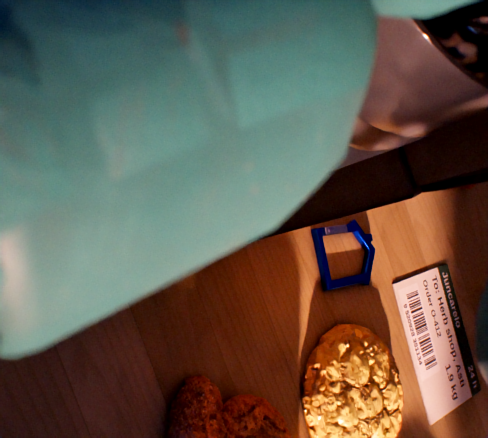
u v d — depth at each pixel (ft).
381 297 1.482
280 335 1.251
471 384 1.648
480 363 0.201
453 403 1.579
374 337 1.393
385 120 0.377
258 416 1.103
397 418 1.351
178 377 1.080
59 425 0.931
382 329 1.461
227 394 1.139
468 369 1.652
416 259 1.605
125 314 1.038
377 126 0.384
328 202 0.805
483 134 0.640
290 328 1.273
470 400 1.637
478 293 1.767
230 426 1.077
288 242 1.317
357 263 1.450
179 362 1.087
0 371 0.892
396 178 0.732
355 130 0.389
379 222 1.534
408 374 1.491
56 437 0.925
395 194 0.739
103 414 0.979
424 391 1.512
